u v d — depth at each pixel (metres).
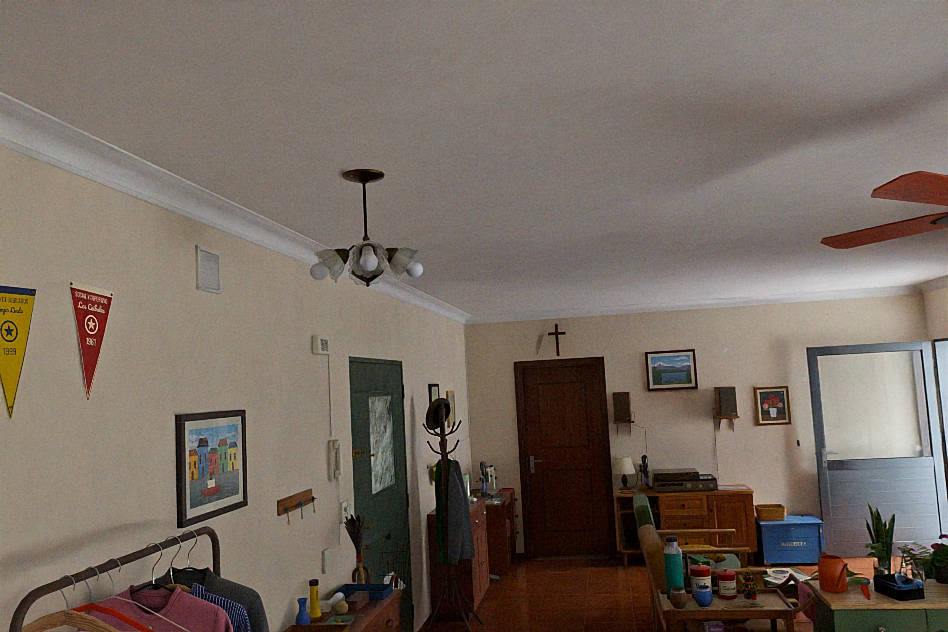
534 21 1.572
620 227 3.767
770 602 3.566
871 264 5.649
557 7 1.518
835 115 2.258
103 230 2.274
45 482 1.971
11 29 1.486
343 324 4.334
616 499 7.299
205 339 2.818
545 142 2.370
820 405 7.293
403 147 2.345
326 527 3.871
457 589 5.878
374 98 1.940
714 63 1.833
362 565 4.387
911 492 7.124
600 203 3.231
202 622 1.935
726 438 7.573
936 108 2.241
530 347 7.986
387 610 3.728
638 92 1.995
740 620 4.155
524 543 7.818
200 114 1.984
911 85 2.045
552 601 6.268
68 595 2.025
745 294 7.354
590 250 4.390
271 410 3.331
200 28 1.525
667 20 1.598
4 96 1.789
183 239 2.713
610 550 7.670
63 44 1.560
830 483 7.229
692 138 2.407
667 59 1.796
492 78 1.854
